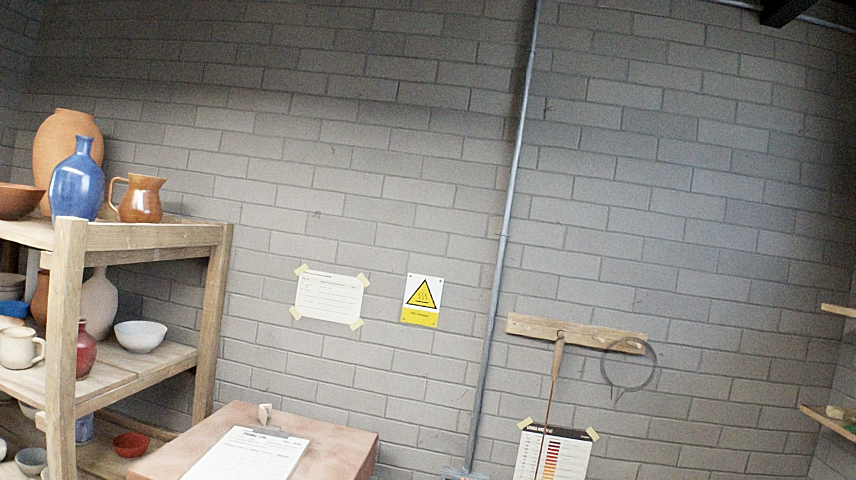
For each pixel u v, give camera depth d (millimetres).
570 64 1271
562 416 1259
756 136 1206
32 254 1298
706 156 1223
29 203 996
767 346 1193
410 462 1308
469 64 1306
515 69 1290
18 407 1301
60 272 788
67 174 902
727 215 1214
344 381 1335
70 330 809
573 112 1269
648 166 1242
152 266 1418
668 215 1234
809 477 1154
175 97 1417
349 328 1335
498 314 1285
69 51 1479
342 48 1352
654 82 1243
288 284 1360
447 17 1315
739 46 1214
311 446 1110
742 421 1197
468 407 1291
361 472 1073
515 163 1259
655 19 1244
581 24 1269
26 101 1502
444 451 1297
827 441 1123
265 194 1373
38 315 1223
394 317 1320
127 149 1437
